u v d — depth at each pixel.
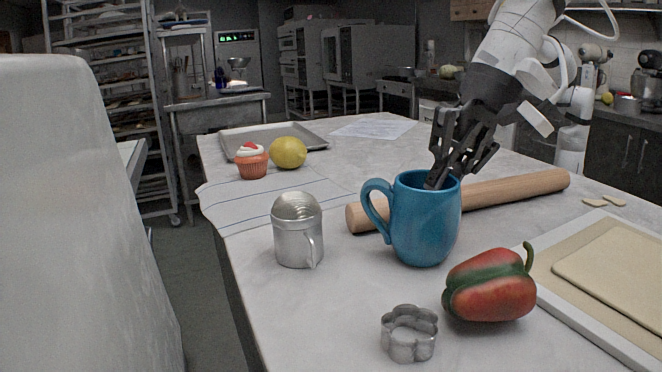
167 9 5.832
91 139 0.216
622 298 0.320
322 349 0.327
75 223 0.161
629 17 1.778
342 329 0.351
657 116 1.463
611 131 1.547
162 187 2.788
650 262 0.371
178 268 1.946
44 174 0.132
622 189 1.541
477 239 0.500
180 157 2.239
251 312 0.379
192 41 2.880
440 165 0.438
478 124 0.418
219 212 0.617
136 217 0.336
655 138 1.331
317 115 4.923
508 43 0.388
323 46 4.356
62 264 0.134
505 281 0.306
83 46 2.216
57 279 0.125
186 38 2.371
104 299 0.181
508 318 0.312
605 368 0.263
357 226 0.515
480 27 3.030
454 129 0.432
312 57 4.458
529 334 0.320
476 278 0.322
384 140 1.032
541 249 0.440
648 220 0.507
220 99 2.198
